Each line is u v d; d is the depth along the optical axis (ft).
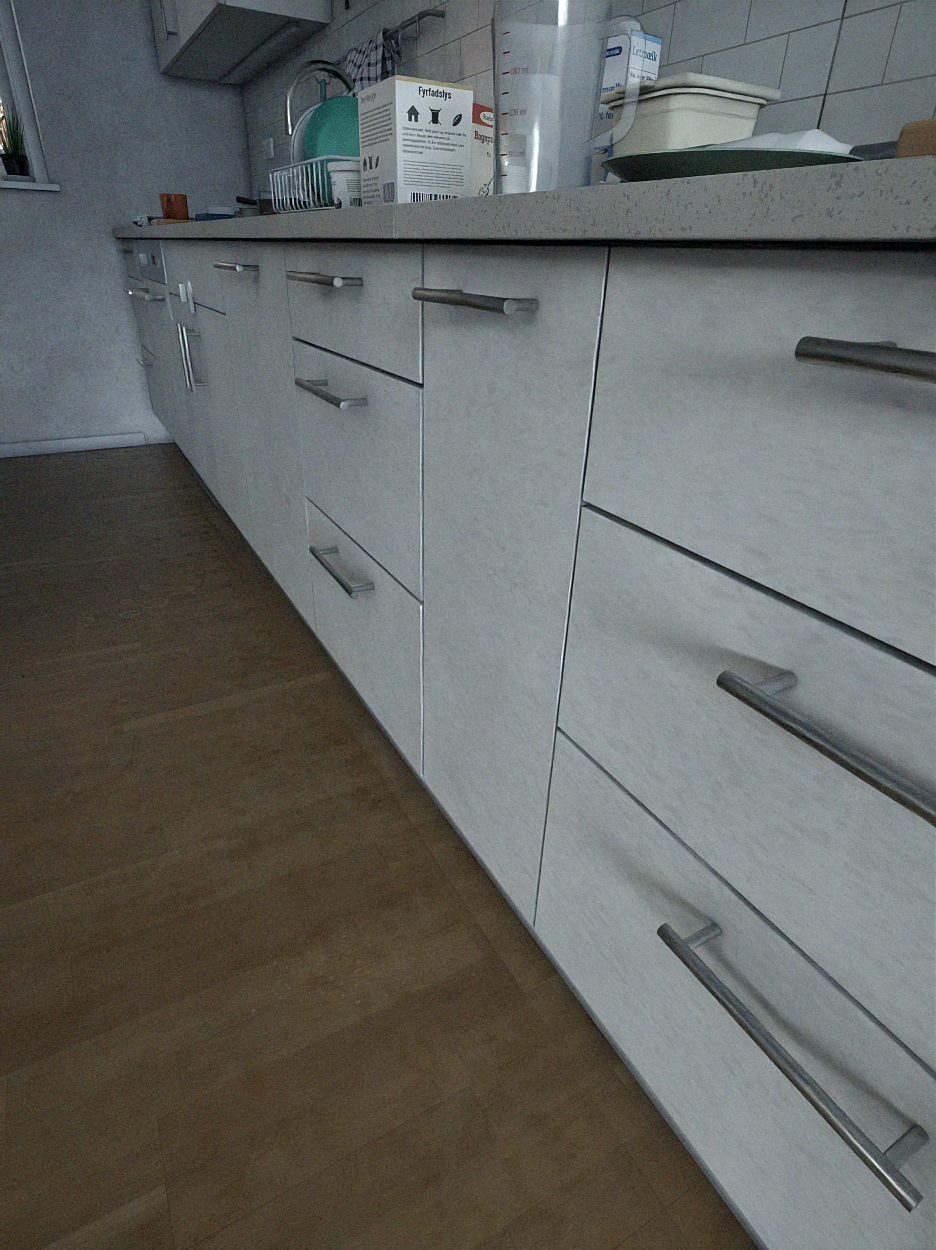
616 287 1.594
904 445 1.113
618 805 2.018
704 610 1.565
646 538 1.682
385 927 3.252
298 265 3.456
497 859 2.852
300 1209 2.291
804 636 1.350
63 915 3.259
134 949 3.114
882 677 1.228
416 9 5.396
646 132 2.902
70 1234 2.216
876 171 0.976
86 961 3.055
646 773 1.872
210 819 3.830
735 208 1.179
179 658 5.302
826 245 1.220
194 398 7.042
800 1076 1.423
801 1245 1.724
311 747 4.406
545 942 2.623
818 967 1.506
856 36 2.740
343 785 4.103
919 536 1.122
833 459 1.223
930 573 1.119
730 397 1.385
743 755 1.553
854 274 1.126
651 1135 2.514
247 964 3.065
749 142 1.896
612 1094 2.633
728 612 1.505
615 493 1.745
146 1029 2.799
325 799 3.994
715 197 1.209
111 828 3.750
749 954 1.669
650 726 1.816
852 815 1.340
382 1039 2.791
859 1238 1.551
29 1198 2.296
